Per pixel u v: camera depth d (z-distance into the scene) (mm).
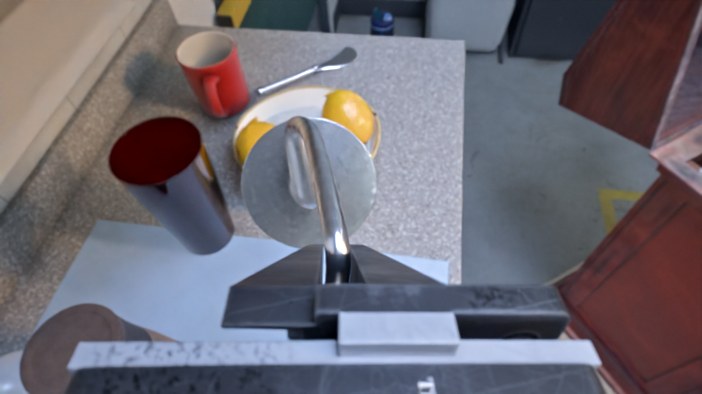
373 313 86
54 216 558
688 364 915
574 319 1189
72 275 516
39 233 539
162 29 746
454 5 1851
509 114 1870
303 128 219
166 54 745
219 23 938
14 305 500
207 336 468
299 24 1713
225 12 929
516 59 2066
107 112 634
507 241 1529
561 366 85
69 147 571
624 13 690
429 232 528
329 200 173
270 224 297
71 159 576
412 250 516
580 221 1562
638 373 1070
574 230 1542
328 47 737
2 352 470
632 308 996
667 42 650
